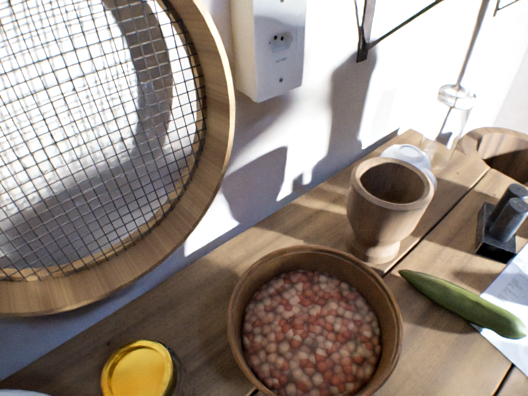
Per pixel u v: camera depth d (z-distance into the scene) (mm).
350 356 323
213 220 483
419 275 418
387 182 453
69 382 349
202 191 318
